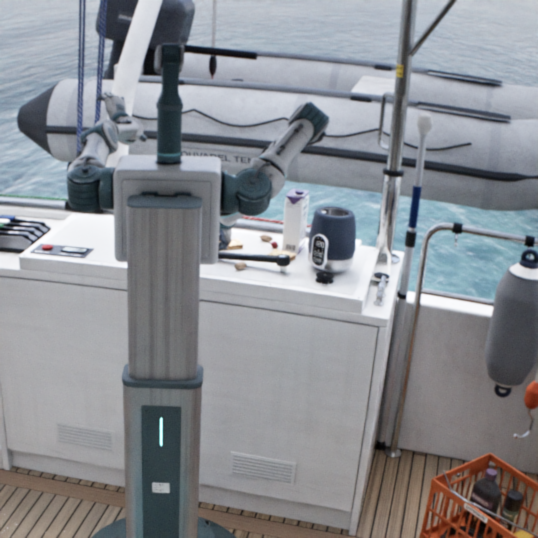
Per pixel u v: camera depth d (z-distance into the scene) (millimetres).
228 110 3709
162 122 2056
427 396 3320
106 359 2917
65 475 3287
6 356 3021
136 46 3172
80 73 2941
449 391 3281
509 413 3257
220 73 4665
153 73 4291
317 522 3089
